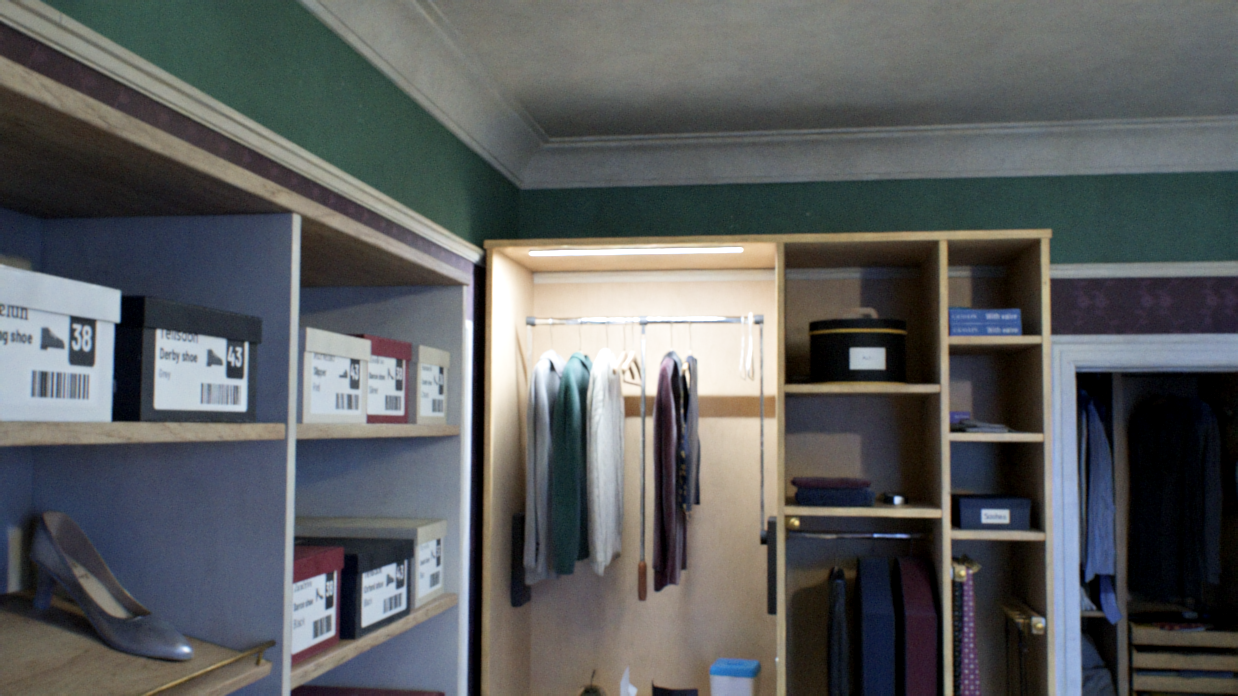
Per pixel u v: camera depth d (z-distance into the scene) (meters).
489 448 3.623
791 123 3.895
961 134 3.916
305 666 1.516
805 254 3.753
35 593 1.420
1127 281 3.911
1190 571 4.970
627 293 4.166
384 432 1.803
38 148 1.136
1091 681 4.972
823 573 4.000
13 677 1.178
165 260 1.495
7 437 0.944
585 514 3.724
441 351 2.153
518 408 3.976
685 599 4.067
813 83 3.441
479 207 3.733
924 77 3.376
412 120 3.087
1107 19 2.889
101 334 1.078
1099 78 3.375
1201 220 3.888
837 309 4.047
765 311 4.085
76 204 1.426
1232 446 5.028
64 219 1.521
